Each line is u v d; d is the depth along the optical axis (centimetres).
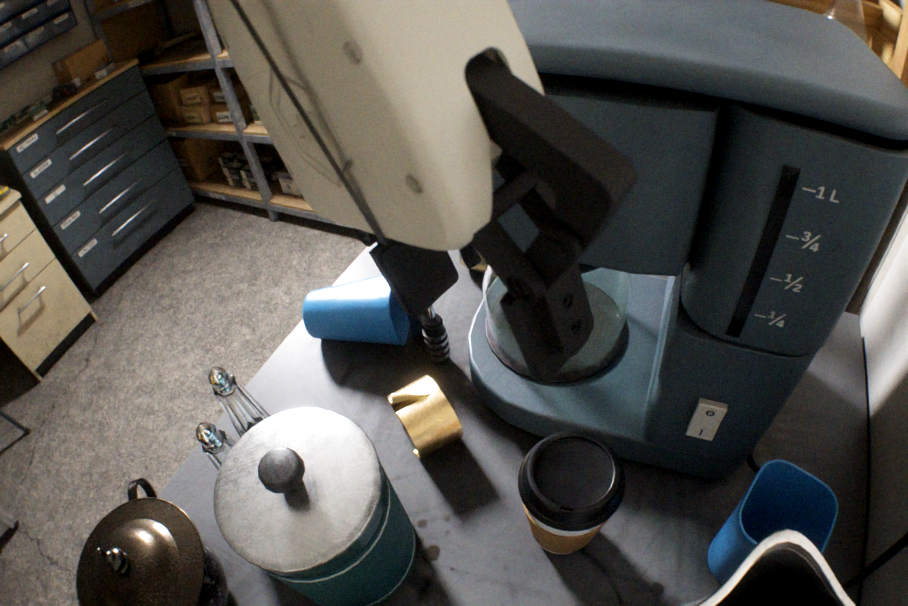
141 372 175.0
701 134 19.1
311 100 12.3
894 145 17.2
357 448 28.4
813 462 35.2
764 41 18.8
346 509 25.7
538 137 10.7
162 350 182.2
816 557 13.2
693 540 33.2
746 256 21.6
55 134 166.4
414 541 35.1
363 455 28.0
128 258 225.5
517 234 26.8
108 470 144.0
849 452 34.9
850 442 35.5
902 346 33.3
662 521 34.7
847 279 19.7
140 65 203.4
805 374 41.5
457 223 12.2
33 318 167.8
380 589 30.8
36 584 112.5
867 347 41.4
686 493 36.0
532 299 14.4
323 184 15.9
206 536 37.7
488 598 32.6
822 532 23.6
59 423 160.2
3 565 116.0
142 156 211.9
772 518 29.5
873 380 38.0
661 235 23.3
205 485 41.3
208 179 254.5
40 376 176.8
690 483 36.5
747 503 29.9
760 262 21.3
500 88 11.2
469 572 34.2
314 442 29.0
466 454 41.4
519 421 40.8
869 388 38.5
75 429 157.5
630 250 24.4
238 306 194.6
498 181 24.9
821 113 15.4
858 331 43.7
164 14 226.7
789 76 15.6
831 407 38.4
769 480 28.0
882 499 29.2
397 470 41.0
